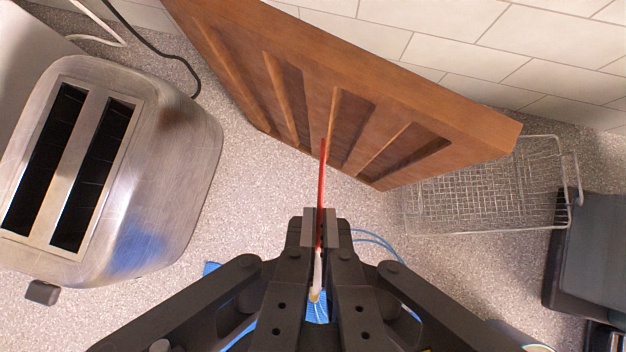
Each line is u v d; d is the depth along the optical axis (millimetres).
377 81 172
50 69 335
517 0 294
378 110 196
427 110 170
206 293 99
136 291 491
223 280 105
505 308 481
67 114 350
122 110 355
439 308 98
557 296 453
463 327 91
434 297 102
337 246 127
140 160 322
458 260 490
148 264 392
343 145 371
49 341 484
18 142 326
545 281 472
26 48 412
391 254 493
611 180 502
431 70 454
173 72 533
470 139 172
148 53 538
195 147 409
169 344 83
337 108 255
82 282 310
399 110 181
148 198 340
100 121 329
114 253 319
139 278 457
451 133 177
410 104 170
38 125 326
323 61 174
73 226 337
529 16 310
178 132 360
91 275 310
